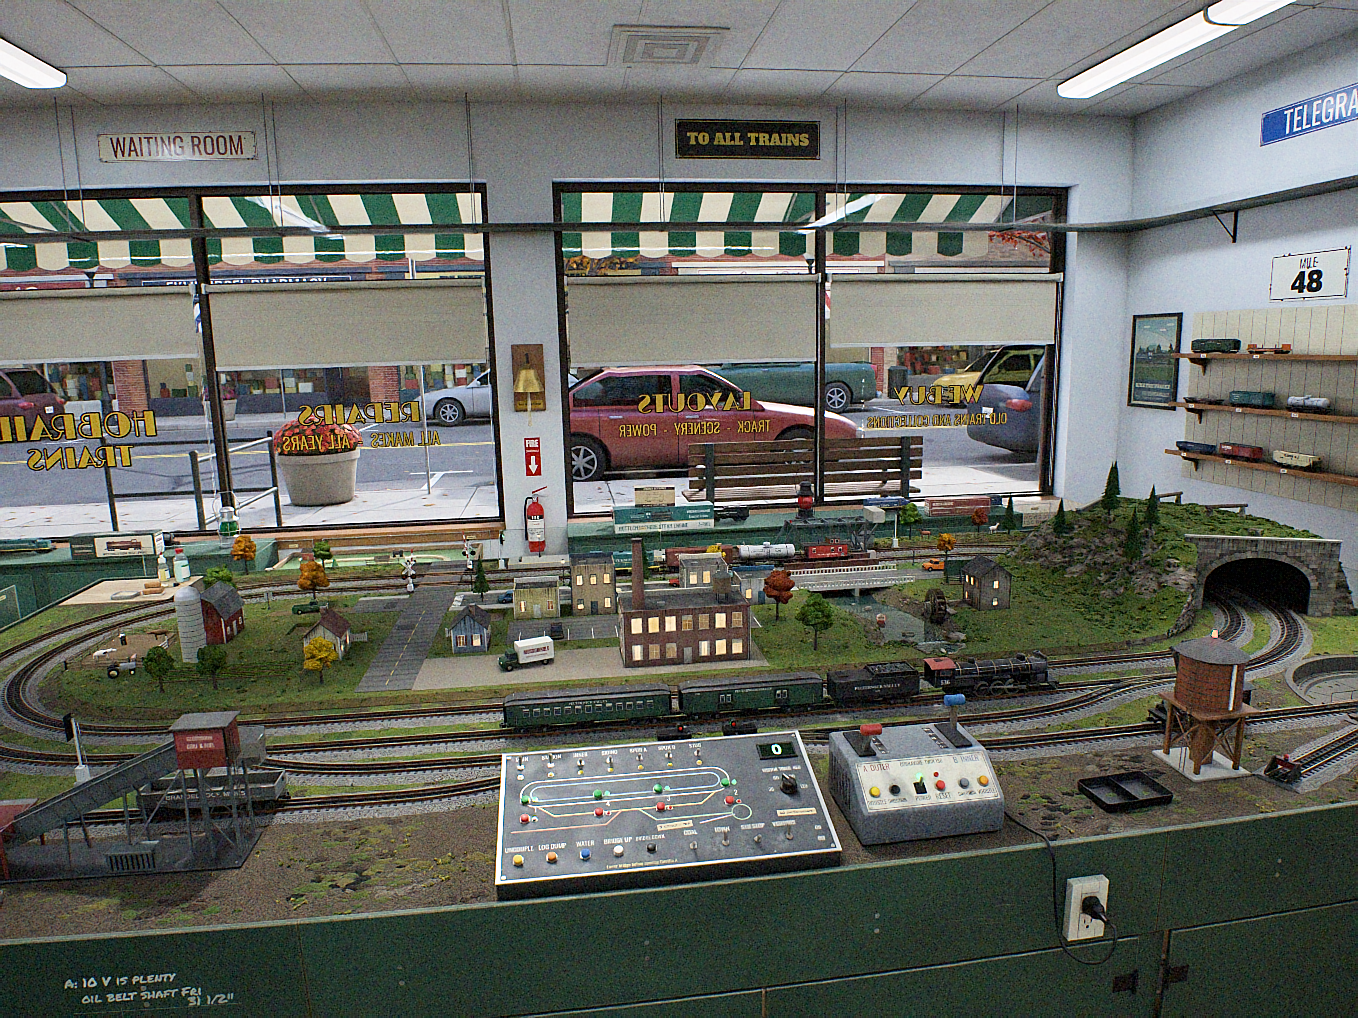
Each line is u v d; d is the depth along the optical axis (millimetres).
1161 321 5483
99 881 1422
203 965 1292
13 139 4748
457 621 2479
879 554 3594
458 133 5078
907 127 5430
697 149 5278
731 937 1407
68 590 4827
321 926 1306
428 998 1353
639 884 1389
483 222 5312
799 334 5687
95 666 2392
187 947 1283
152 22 3643
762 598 2893
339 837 1556
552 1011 1393
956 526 5507
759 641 2529
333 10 3623
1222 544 2702
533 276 5287
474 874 1442
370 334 5320
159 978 1286
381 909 1350
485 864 1470
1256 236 4673
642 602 2344
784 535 5359
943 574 3085
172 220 6169
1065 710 2004
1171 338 5399
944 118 5451
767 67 4565
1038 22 3939
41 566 4788
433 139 5065
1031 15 3852
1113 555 2955
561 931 1363
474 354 5428
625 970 1392
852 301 5696
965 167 5526
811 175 5404
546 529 5583
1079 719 1977
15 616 4811
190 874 1445
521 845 1425
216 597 2615
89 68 4155
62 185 4829
